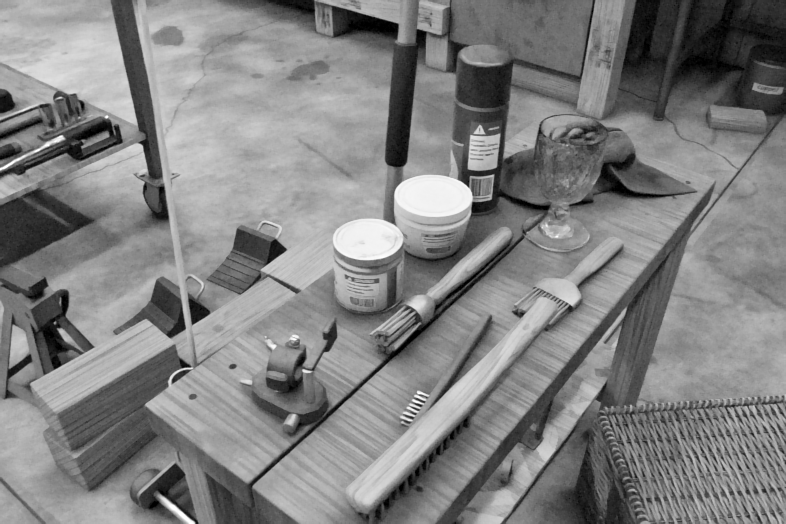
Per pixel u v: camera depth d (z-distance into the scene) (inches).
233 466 24.42
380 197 74.03
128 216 71.11
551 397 28.44
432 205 32.43
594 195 37.95
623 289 31.89
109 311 60.06
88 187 75.31
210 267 64.80
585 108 88.47
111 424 46.01
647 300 41.05
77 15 116.62
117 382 44.89
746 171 78.59
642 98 92.92
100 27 112.28
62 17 115.89
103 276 63.70
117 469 47.71
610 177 38.28
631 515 37.33
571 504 45.84
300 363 26.50
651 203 37.38
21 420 50.89
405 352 28.75
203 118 87.81
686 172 39.88
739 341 57.62
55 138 61.58
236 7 119.70
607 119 88.21
